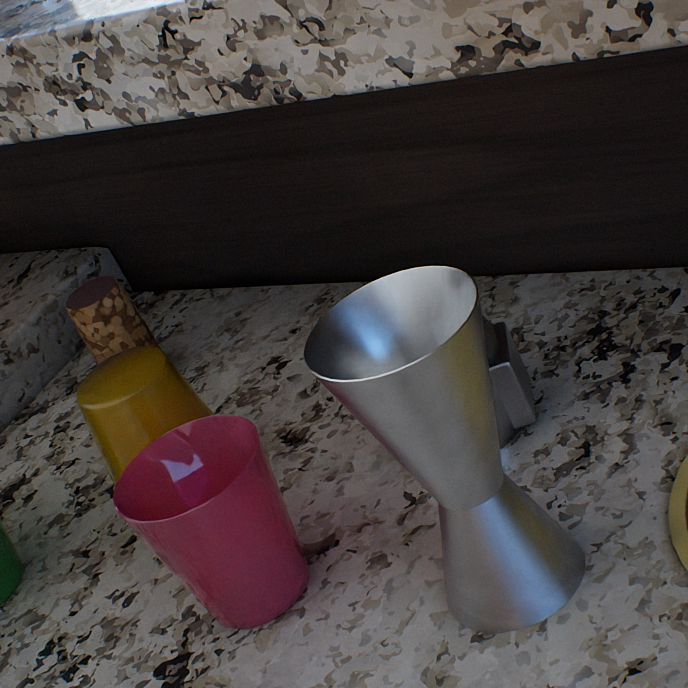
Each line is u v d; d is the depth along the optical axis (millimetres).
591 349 464
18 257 660
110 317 542
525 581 374
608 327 470
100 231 631
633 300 477
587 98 460
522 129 481
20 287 631
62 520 512
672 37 279
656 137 457
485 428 356
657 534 384
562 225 500
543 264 516
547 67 460
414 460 356
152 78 357
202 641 426
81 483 527
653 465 407
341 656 396
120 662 434
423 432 346
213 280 615
